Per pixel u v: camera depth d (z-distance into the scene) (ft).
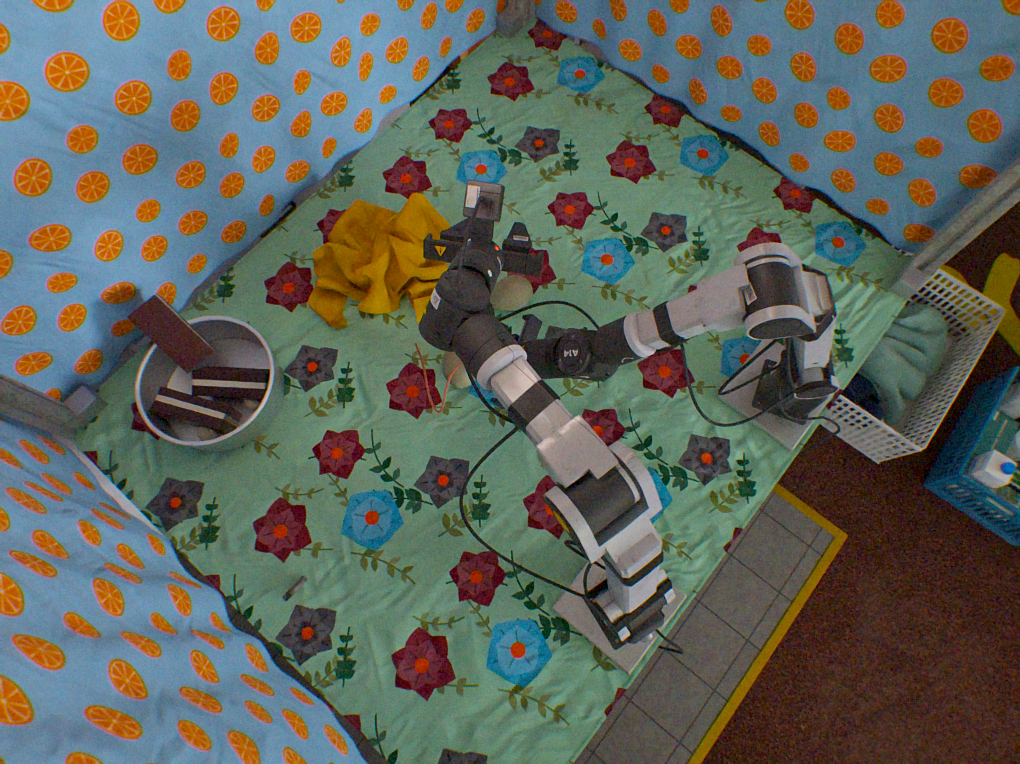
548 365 2.949
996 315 6.338
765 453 3.496
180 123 3.008
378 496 3.420
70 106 2.585
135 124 2.841
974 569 6.193
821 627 6.026
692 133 4.170
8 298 2.882
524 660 3.164
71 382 3.489
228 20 2.888
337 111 3.784
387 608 3.240
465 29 4.236
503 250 2.661
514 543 3.343
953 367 6.454
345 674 3.142
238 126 3.324
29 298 2.981
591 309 3.769
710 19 3.631
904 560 6.221
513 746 3.043
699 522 3.378
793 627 6.026
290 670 5.904
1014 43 2.720
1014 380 6.368
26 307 2.984
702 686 5.865
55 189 2.732
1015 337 6.936
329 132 3.876
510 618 3.226
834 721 5.772
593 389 3.612
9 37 2.267
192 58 2.880
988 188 3.130
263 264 3.861
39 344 3.143
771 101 3.778
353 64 3.626
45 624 1.951
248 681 2.723
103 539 2.765
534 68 4.339
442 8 3.953
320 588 3.270
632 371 3.646
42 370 3.290
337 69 3.547
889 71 3.165
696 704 5.817
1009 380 6.191
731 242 3.913
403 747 3.041
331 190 4.028
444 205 3.994
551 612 3.235
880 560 6.221
